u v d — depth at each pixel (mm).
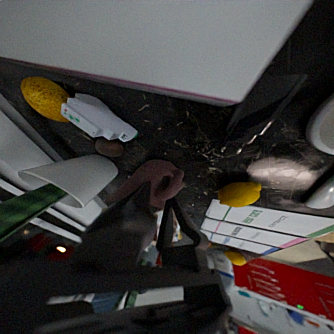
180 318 53
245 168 160
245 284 2134
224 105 98
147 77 68
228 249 420
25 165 227
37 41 72
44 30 67
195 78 62
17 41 75
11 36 74
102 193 399
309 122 102
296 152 127
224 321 54
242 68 54
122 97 141
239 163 157
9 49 81
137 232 58
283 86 80
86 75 91
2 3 64
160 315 54
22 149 220
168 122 146
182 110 131
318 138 104
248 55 51
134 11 52
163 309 67
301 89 93
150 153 194
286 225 218
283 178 153
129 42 60
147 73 67
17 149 214
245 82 57
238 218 250
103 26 58
